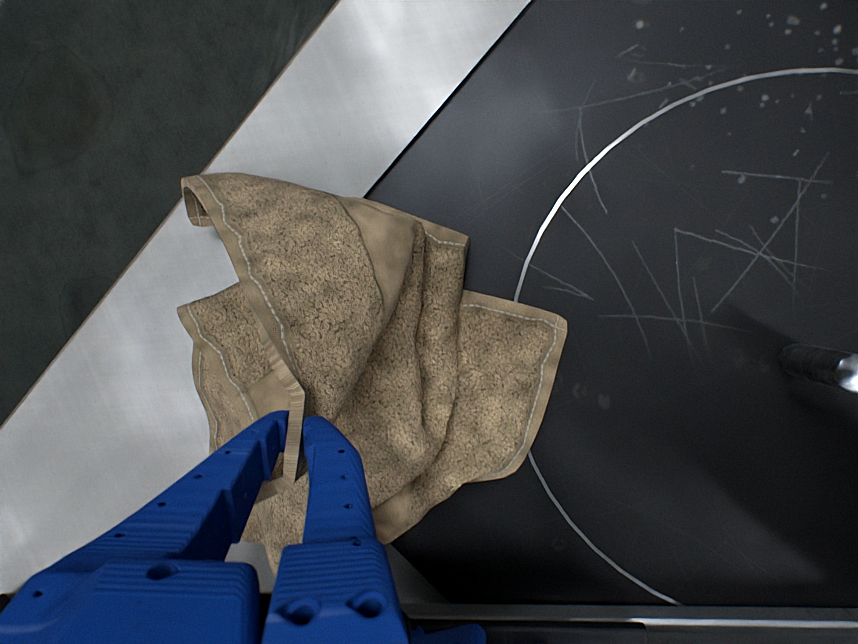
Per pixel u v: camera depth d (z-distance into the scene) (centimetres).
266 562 29.2
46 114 126.1
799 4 21.2
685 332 22.5
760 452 22.3
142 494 30.2
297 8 115.6
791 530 22.2
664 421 22.8
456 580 24.5
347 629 7.2
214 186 21.6
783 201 21.7
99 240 125.6
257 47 117.4
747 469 22.4
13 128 127.7
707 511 22.7
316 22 115.1
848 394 21.6
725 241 22.1
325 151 27.6
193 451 29.6
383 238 19.6
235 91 118.7
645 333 22.7
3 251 129.7
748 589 22.6
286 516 23.4
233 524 12.0
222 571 8.1
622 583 23.4
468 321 23.4
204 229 28.8
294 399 14.9
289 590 7.9
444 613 23.7
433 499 23.0
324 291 17.5
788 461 22.1
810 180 21.5
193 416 29.5
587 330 23.1
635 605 23.3
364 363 18.0
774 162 21.6
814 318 21.7
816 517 22.0
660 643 20.6
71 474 30.8
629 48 22.3
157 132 122.0
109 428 30.3
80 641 6.9
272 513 24.2
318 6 114.8
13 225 128.9
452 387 23.0
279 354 15.3
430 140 23.7
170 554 9.6
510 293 23.5
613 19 22.3
